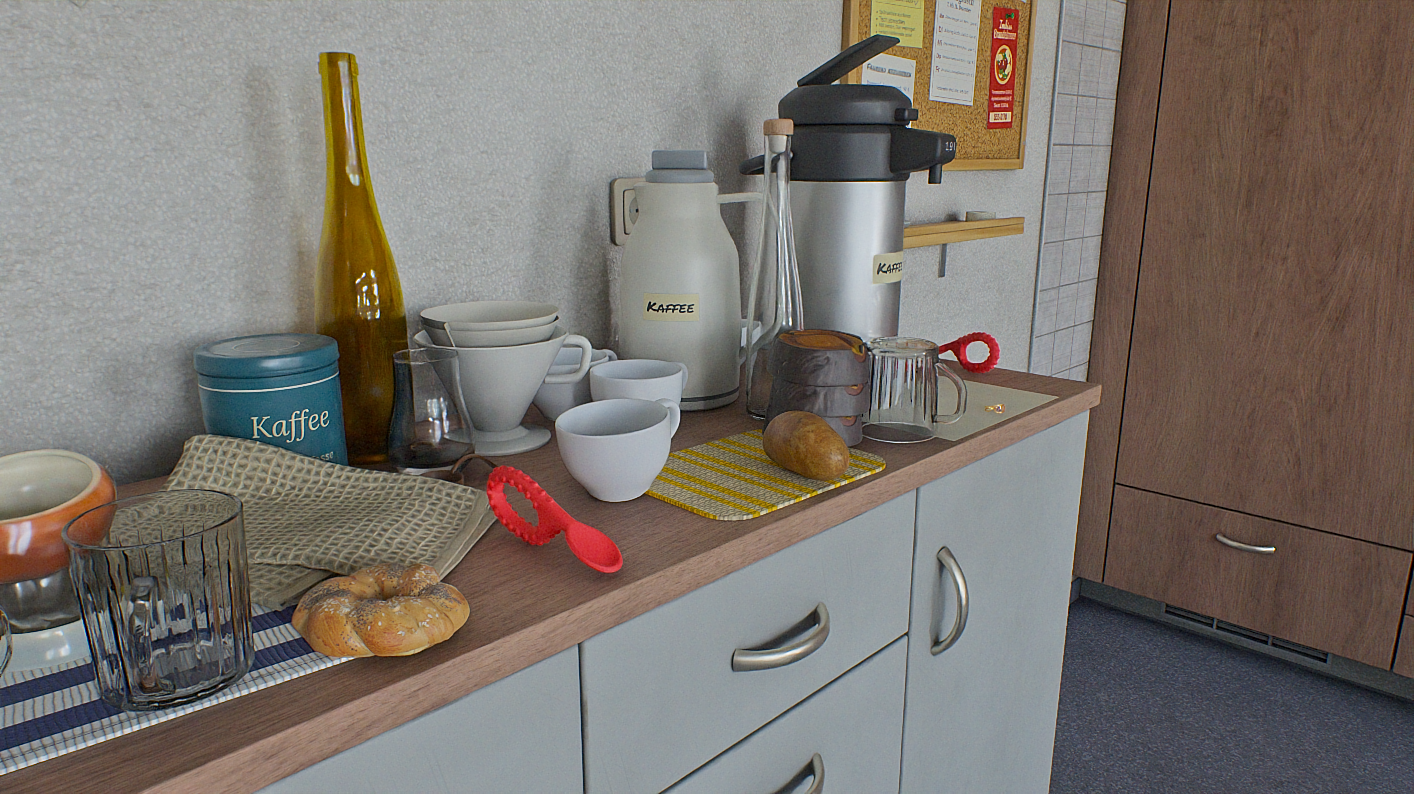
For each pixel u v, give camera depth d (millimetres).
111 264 780
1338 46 1850
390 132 933
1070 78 1969
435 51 952
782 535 723
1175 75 2059
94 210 765
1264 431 2065
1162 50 2068
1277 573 2098
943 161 1071
